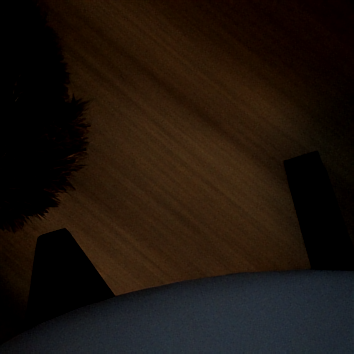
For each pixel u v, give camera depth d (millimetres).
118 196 246
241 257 245
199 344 51
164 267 247
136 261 248
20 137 156
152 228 246
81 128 196
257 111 240
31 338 62
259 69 239
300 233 243
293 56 238
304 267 244
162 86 242
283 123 240
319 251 70
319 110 239
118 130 244
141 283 248
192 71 240
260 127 241
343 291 53
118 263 248
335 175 240
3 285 252
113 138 244
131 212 246
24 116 153
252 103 240
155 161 244
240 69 239
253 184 243
